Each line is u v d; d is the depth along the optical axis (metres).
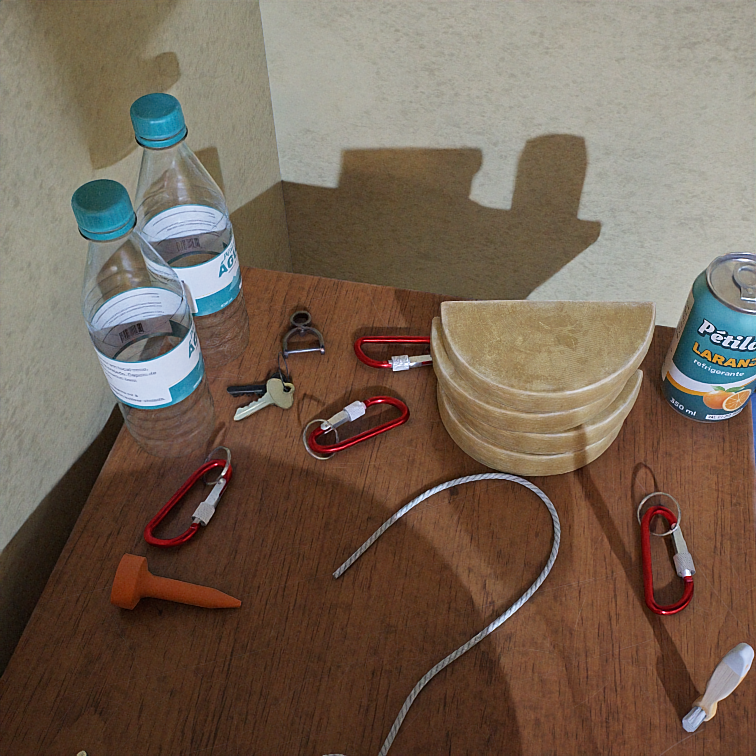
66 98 0.570
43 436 0.608
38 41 0.529
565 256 1.080
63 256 0.597
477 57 0.900
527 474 0.622
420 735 0.515
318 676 0.537
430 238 1.103
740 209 0.976
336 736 0.515
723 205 0.976
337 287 0.743
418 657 0.544
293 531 0.599
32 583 0.625
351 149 1.022
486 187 1.024
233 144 0.891
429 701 0.527
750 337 0.567
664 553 0.586
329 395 0.671
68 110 0.574
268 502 0.613
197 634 0.554
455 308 0.579
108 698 0.529
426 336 0.697
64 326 0.613
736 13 0.812
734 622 0.556
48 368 0.600
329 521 0.603
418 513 0.607
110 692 0.532
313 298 0.735
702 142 0.922
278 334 0.710
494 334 0.565
